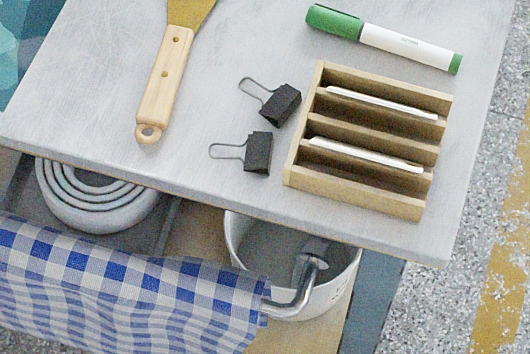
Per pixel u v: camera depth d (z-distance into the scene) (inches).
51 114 42.68
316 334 63.39
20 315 53.41
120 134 42.44
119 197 63.57
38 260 46.58
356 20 43.52
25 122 42.55
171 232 65.37
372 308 49.63
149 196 63.74
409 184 41.24
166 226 64.23
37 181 66.17
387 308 49.13
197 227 65.50
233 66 43.50
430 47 43.17
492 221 75.28
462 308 73.16
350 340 54.13
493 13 44.48
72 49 43.65
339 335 63.39
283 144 42.39
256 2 44.49
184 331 50.00
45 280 47.40
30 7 44.25
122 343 52.61
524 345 72.37
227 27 44.09
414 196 41.49
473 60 43.74
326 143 40.52
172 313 47.73
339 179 40.48
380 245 41.38
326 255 64.85
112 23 44.07
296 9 44.41
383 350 72.12
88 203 63.26
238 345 48.70
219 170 41.99
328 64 42.08
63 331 54.11
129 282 46.16
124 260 45.96
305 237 65.21
